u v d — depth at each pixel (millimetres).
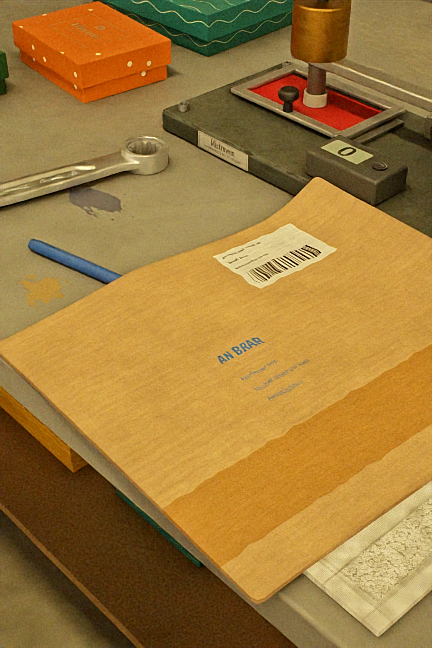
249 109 839
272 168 763
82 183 764
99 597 1269
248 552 474
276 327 615
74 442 571
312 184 731
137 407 555
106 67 883
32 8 1087
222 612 1252
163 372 580
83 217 734
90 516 1378
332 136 786
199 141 817
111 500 1403
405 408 556
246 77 892
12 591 1539
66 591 1539
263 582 460
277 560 470
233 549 476
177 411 553
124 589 1280
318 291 646
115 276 657
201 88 920
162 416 549
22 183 754
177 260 670
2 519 1656
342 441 534
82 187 770
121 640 1469
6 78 936
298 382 573
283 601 463
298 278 658
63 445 1419
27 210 742
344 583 463
